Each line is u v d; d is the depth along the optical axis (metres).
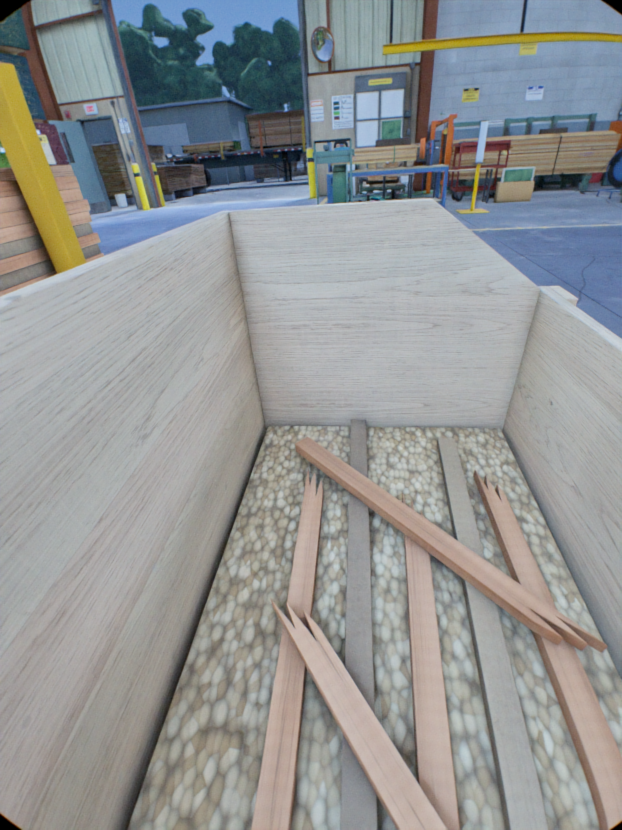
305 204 8.052
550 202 5.962
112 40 8.253
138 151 9.548
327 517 0.604
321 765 0.353
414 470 0.680
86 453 0.294
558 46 7.599
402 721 0.377
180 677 0.424
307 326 0.696
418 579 0.485
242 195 12.234
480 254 0.593
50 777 0.255
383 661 0.425
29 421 0.242
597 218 4.450
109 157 11.828
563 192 7.147
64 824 0.264
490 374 0.712
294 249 0.619
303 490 0.657
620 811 0.292
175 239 0.430
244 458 0.697
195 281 0.484
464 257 0.598
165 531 0.415
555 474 0.562
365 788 0.324
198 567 0.500
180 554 0.450
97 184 9.991
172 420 0.430
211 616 0.481
